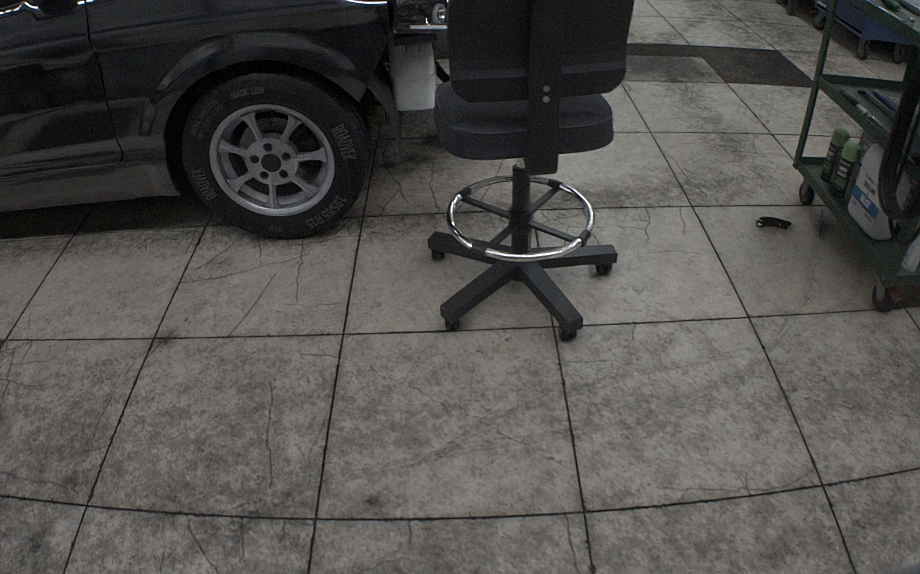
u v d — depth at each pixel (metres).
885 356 1.637
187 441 1.559
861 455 1.394
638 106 2.930
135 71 1.760
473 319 1.863
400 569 1.283
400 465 1.490
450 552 1.309
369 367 1.738
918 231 1.455
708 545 1.270
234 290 2.018
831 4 1.793
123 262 2.174
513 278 1.871
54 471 1.479
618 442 1.504
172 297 2.010
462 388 1.665
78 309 1.983
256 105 1.874
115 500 1.417
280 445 1.546
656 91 3.068
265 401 1.657
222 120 1.903
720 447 1.465
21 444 1.545
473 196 2.367
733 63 3.402
